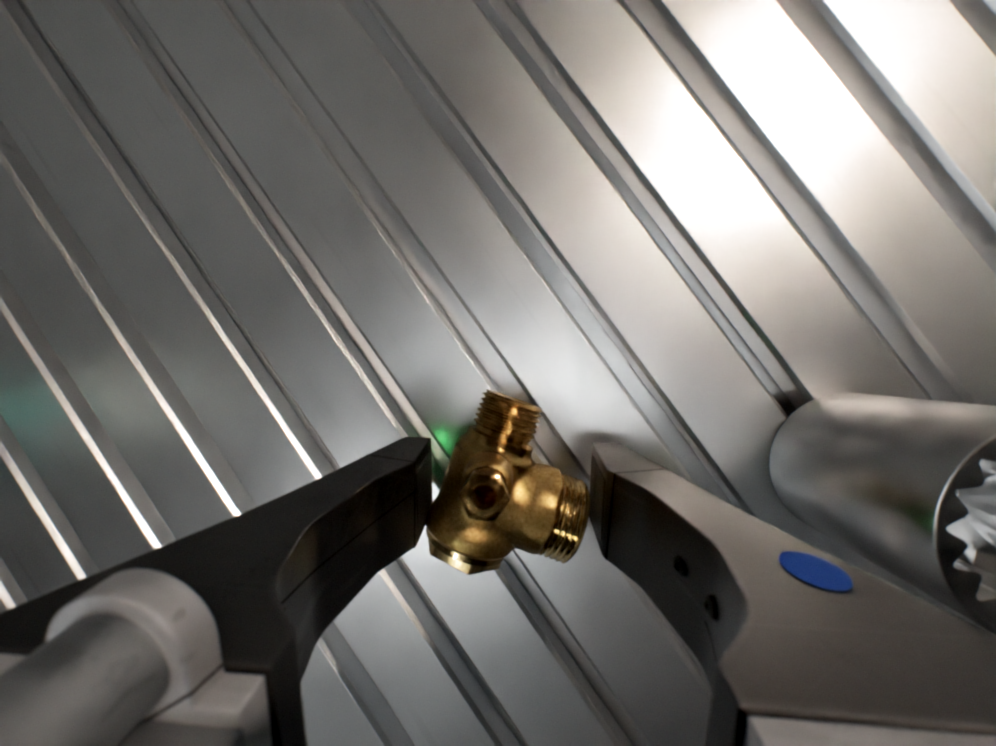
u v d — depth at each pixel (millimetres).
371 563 90
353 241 137
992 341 115
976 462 73
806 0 121
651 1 125
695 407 125
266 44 152
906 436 84
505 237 131
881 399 103
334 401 139
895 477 82
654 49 124
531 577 134
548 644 133
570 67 127
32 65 150
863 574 57
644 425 127
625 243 126
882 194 117
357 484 86
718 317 135
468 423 134
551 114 128
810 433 109
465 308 134
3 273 163
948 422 80
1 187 153
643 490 85
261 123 140
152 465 148
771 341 122
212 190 143
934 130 115
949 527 93
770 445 123
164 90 144
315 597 72
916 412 89
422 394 135
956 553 73
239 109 141
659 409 138
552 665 132
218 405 144
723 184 122
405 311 135
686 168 124
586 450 129
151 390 148
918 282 117
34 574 155
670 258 136
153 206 156
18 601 160
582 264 128
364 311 137
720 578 62
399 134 134
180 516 147
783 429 120
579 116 135
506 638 134
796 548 63
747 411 123
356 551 84
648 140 125
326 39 136
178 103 146
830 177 119
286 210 139
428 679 137
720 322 135
